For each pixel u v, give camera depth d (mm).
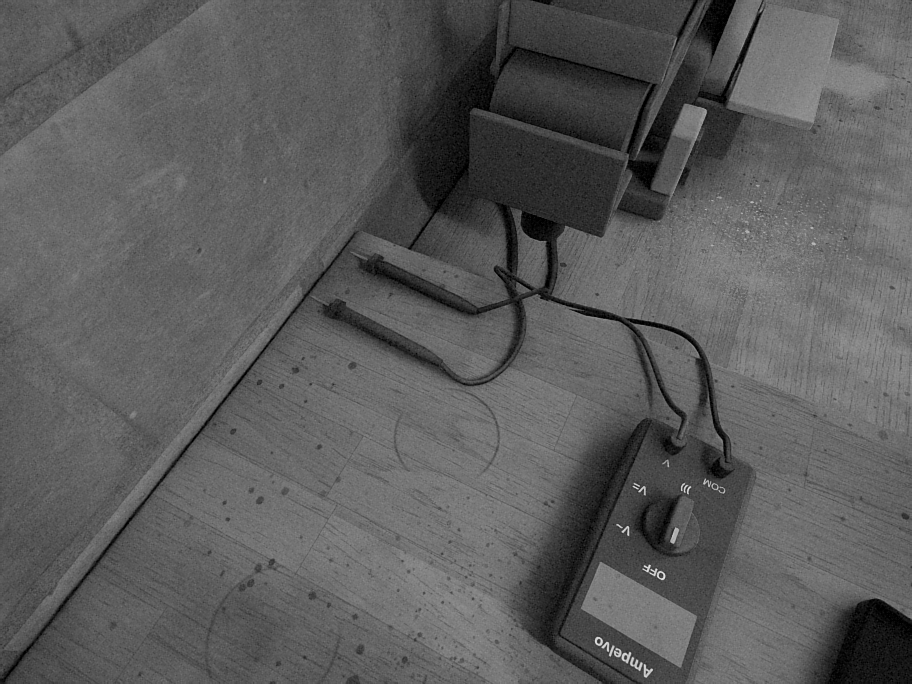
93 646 309
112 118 243
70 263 250
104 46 230
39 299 244
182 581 326
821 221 610
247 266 364
